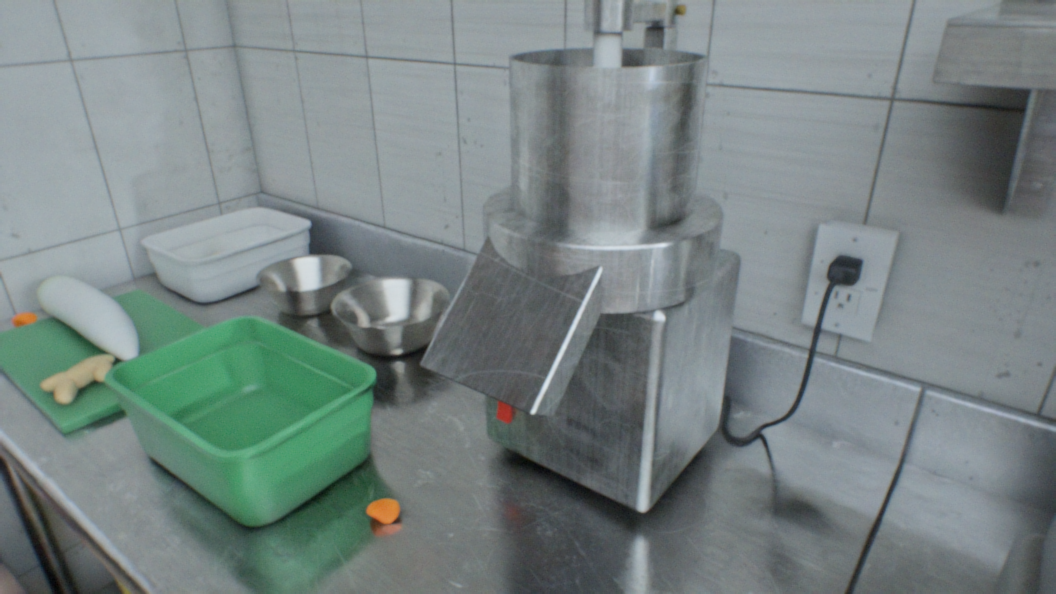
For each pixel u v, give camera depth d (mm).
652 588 627
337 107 1212
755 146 776
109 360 950
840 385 798
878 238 696
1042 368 678
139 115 1236
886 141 692
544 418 724
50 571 1259
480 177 1058
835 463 784
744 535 685
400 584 634
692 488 748
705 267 612
